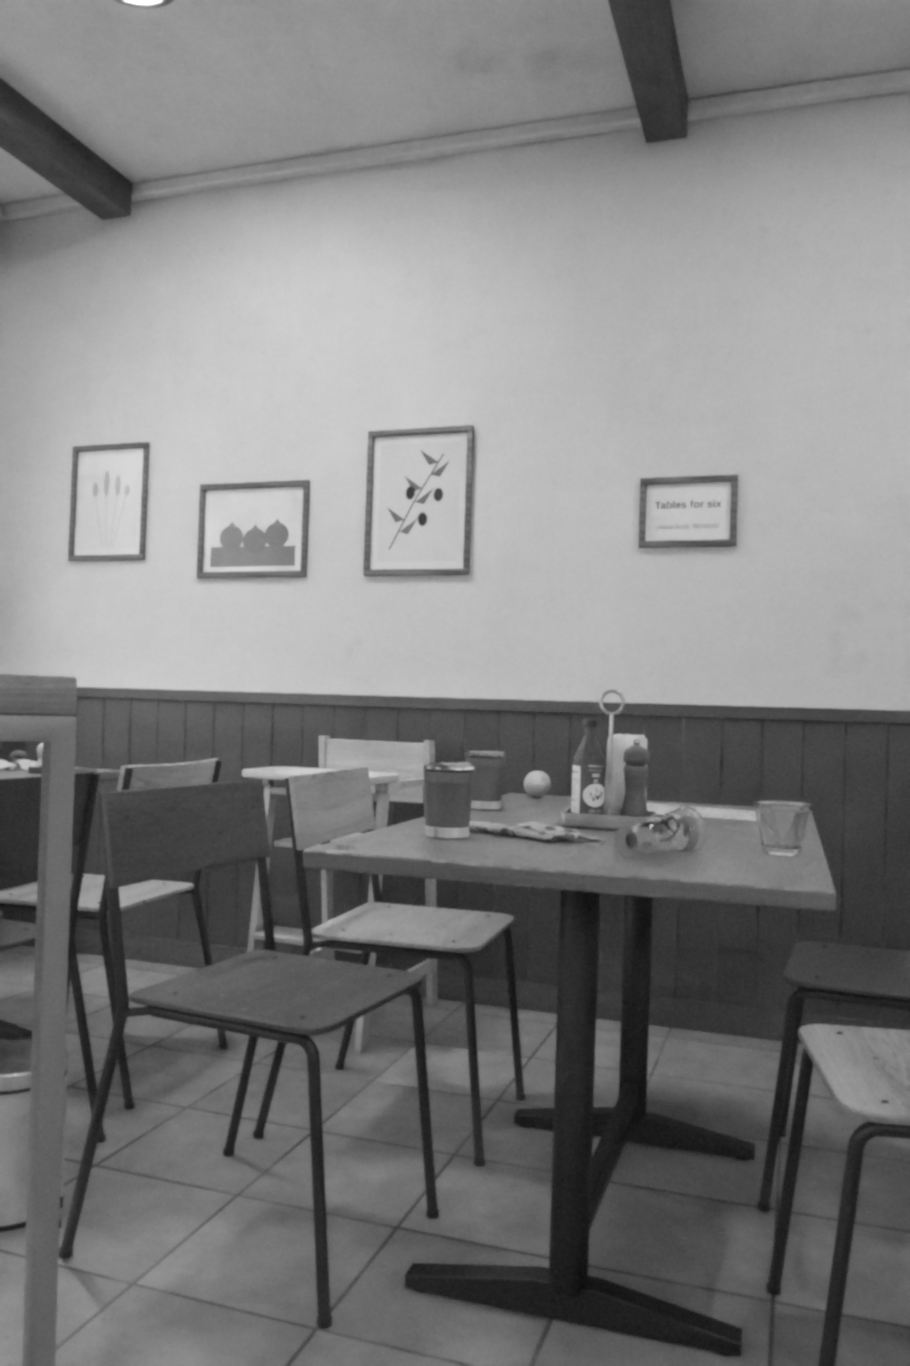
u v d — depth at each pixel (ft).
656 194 10.706
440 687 11.273
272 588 11.955
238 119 11.114
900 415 9.899
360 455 11.662
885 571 9.898
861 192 10.073
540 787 8.258
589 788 6.472
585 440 10.858
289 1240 6.012
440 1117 7.907
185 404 12.405
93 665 12.695
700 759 10.351
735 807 8.022
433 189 11.490
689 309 10.562
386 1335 5.125
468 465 11.193
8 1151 5.996
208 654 12.192
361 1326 5.193
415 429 11.400
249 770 9.697
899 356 9.918
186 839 6.408
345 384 11.749
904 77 9.826
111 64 10.186
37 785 6.837
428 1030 10.034
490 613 11.123
